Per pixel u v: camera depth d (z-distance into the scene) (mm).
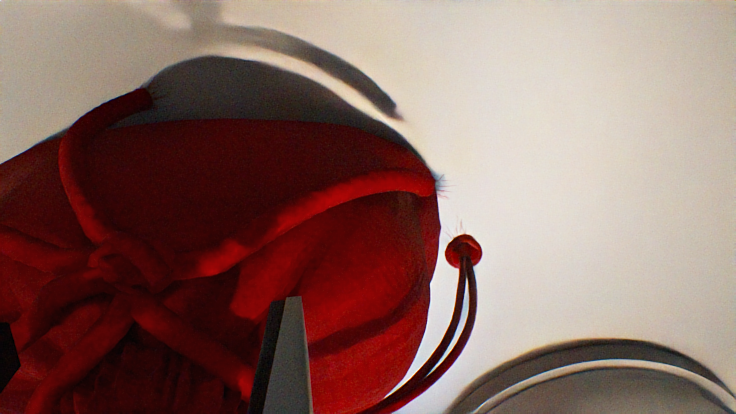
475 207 168
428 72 155
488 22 151
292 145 136
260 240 109
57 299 103
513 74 156
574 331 183
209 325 110
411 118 159
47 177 130
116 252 103
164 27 149
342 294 116
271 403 74
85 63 151
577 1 151
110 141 140
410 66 154
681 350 187
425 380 113
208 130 140
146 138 139
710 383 184
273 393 76
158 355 103
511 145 163
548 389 178
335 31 151
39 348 112
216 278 112
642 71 157
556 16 152
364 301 120
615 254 175
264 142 135
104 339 101
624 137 163
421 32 152
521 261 174
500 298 178
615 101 160
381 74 155
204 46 151
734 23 154
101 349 101
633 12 152
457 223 169
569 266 175
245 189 123
